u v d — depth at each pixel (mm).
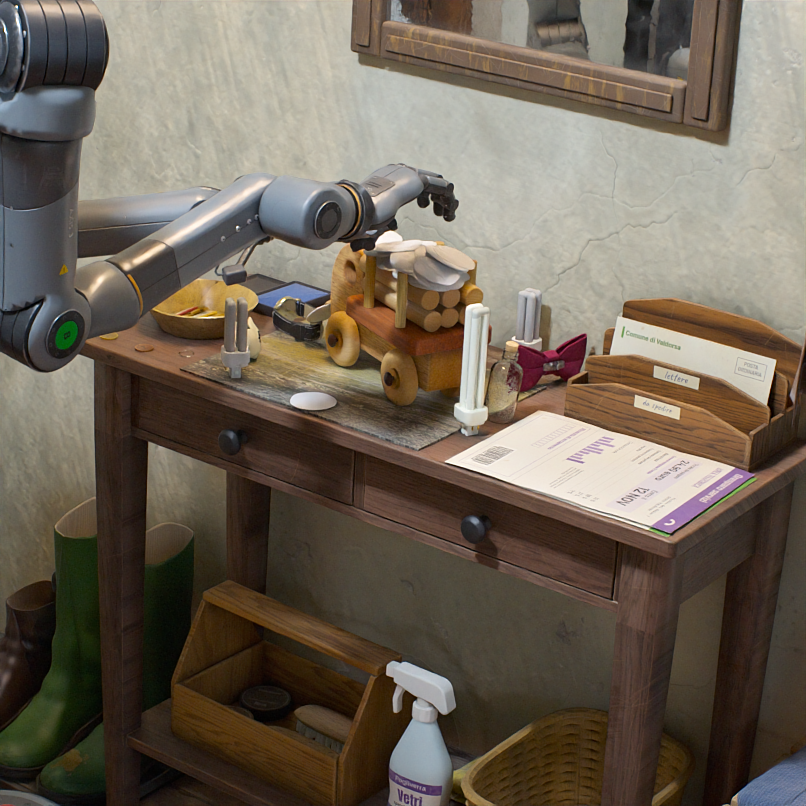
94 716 3396
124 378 2819
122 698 3004
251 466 2736
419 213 2890
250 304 2883
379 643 3152
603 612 2886
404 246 2621
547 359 2727
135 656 3001
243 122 3034
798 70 2493
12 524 3587
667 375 2593
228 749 2975
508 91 2750
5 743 3261
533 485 2443
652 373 2605
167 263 2266
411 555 3066
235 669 3104
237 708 3069
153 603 3214
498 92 2760
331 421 2594
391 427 2581
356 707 3055
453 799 2914
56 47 1981
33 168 2034
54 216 2070
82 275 2201
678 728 2863
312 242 2332
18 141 2021
